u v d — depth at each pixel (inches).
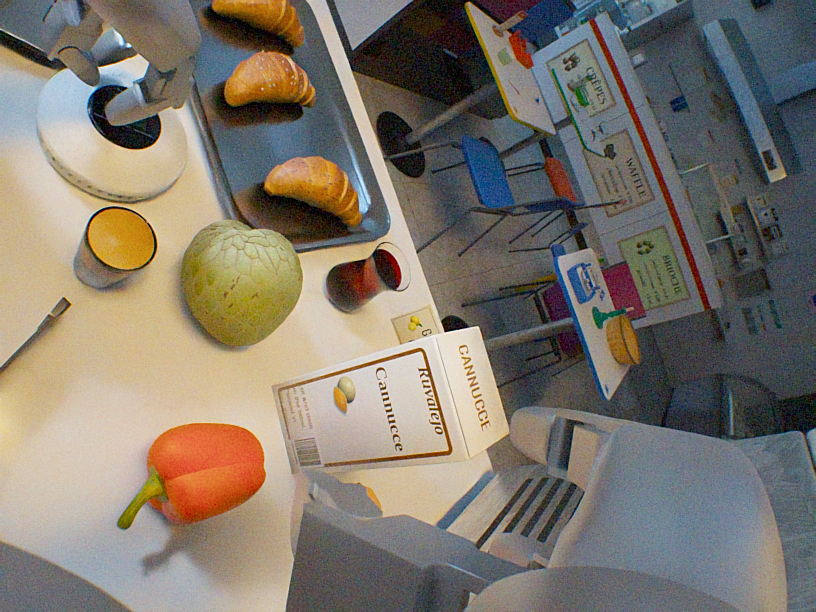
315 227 21.72
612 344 76.06
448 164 118.62
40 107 12.96
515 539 7.46
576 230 128.06
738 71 192.08
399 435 13.69
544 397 120.95
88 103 13.64
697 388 231.22
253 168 19.88
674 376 253.83
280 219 20.21
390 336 23.76
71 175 13.70
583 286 71.84
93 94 13.84
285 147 21.78
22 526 10.48
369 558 3.52
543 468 23.48
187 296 14.58
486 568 3.38
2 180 12.38
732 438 167.59
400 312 24.99
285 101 21.50
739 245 224.63
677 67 226.60
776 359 221.63
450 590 3.31
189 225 16.91
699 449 3.60
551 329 82.22
